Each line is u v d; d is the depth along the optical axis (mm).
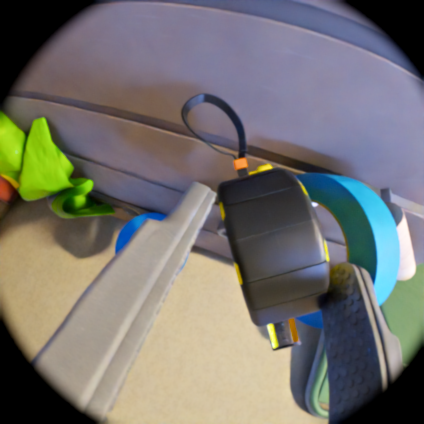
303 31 99
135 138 220
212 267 599
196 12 106
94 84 173
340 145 149
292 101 135
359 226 123
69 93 190
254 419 432
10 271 539
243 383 470
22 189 289
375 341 61
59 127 247
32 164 263
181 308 543
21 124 270
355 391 56
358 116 126
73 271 562
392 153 138
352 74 107
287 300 82
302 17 95
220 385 466
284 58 114
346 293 85
